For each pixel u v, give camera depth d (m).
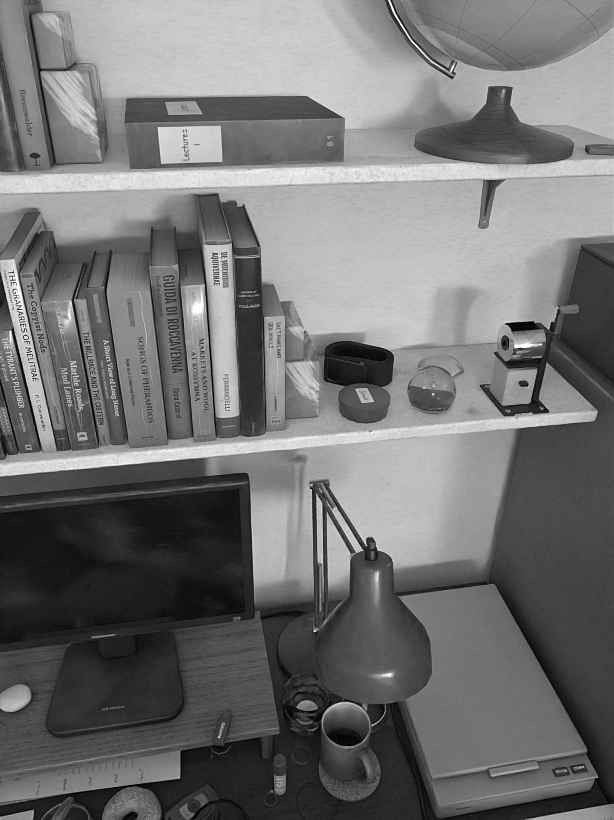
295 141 0.727
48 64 0.677
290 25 0.862
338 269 1.046
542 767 1.050
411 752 1.117
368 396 0.951
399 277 1.072
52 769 0.999
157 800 1.027
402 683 0.789
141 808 1.013
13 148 0.681
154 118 0.712
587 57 0.947
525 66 0.738
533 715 1.111
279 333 0.844
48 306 0.770
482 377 1.057
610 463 0.984
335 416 0.954
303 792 1.059
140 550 0.963
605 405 0.984
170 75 0.867
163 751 1.027
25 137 0.679
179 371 0.847
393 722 1.163
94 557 0.955
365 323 1.104
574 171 0.780
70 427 0.857
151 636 1.179
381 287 1.075
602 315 1.013
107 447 0.883
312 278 1.047
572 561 1.109
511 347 0.928
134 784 1.067
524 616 1.298
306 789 1.063
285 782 1.047
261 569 1.351
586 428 1.037
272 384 0.880
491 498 1.361
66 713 1.051
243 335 0.828
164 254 0.817
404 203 1.010
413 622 0.829
